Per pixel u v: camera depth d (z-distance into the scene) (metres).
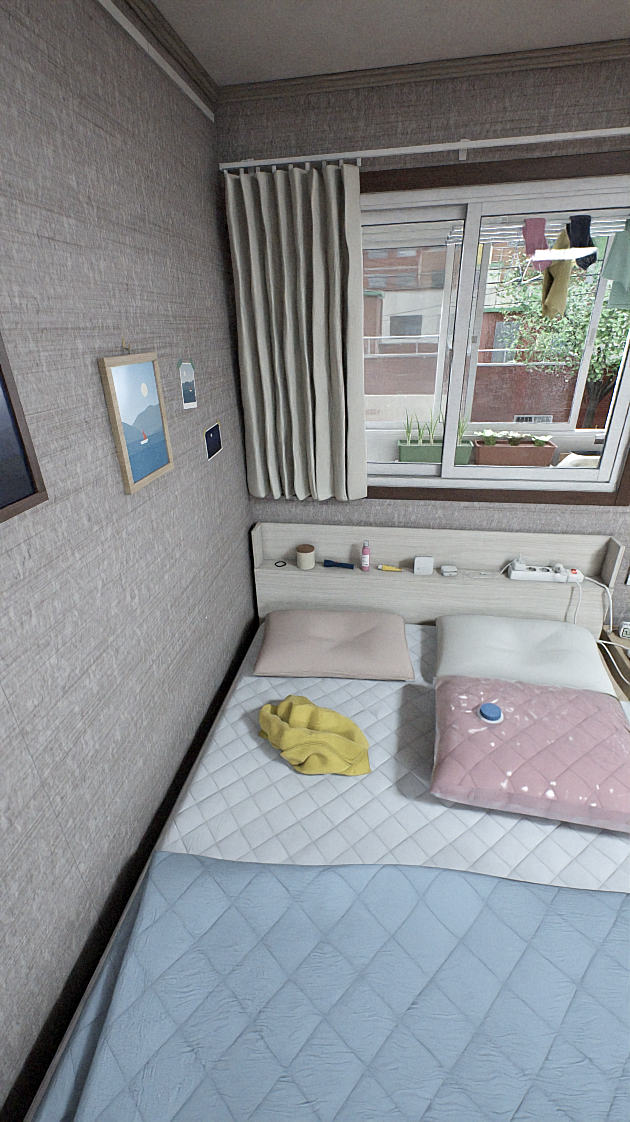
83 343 0.962
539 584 1.944
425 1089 0.807
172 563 1.405
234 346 1.826
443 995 0.919
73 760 1.000
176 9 1.117
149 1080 0.817
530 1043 0.855
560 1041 0.856
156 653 1.336
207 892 1.071
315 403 1.858
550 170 1.453
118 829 1.188
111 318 1.049
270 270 1.595
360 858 1.187
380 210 1.613
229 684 1.980
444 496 1.965
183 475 1.447
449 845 1.210
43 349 0.855
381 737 1.532
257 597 2.206
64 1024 1.017
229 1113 0.788
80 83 0.913
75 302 0.932
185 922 1.028
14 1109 0.884
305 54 1.318
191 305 1.439
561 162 1.440
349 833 1.246
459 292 1.659
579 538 1.934
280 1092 0.809
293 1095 0.805
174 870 1.114
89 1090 0.795
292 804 1.325
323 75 1.424
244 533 2.073
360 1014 0.897
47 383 0.869
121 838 1.205
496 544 2.005
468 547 2.032
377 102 1.455
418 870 1.098
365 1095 0.803
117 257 1.059
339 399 1.768
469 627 1.823
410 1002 0.911
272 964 0.970
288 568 2.134
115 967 0.968
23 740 0.857
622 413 1.742
